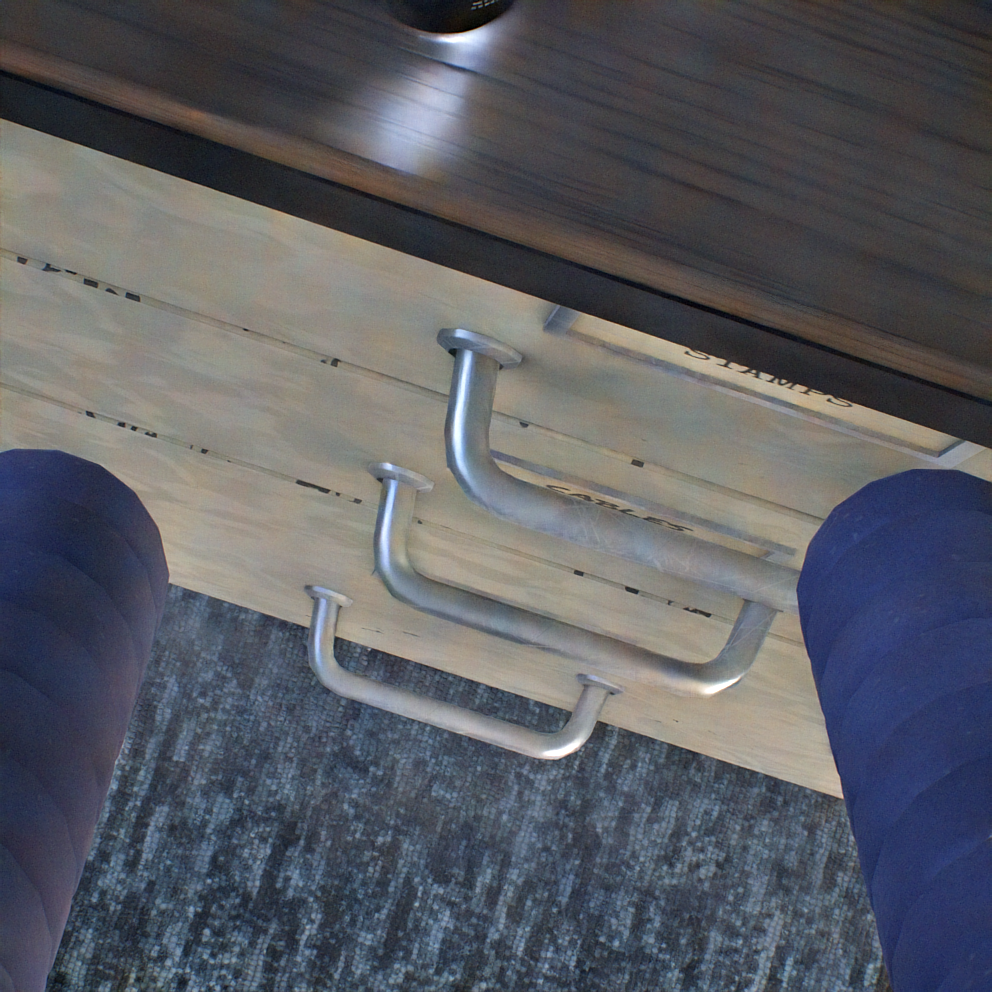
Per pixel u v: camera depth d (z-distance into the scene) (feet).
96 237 1.799
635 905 3.735
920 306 1.361
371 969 3.672
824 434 1.729
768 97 1.368
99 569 0.437
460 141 1.342
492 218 1.345
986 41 1.389
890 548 0.440
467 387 1.753
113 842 3.651
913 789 0.383
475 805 3.726
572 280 1.376
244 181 1.380
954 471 0.463
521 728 3.056
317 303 1.793
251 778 3.690
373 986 3.668
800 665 2.587
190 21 1.333
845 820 3.794
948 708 0.391
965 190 1.375
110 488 0.460
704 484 1.978
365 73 1.341
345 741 3.716
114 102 1.332
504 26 1.355
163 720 3.686
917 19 1.386
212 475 2.542
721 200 1.356
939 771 0.382
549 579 2.542
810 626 0.454
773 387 1.649
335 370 1.967
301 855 3.683
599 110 1.355
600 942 3.720
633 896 3.736
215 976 3.642
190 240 1.733
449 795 3.724
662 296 1.357
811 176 1.364
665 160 1.355
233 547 2.936
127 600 0.440
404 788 3.717
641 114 1.357
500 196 1.340
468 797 3.727
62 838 0.379
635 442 1.905
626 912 3.732
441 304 1.701
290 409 2.147
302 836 3.687
